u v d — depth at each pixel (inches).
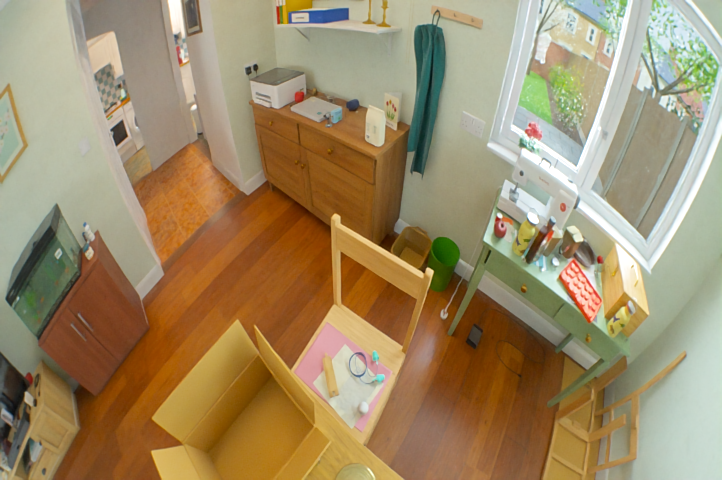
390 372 38.86
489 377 55.63
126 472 29.94
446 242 68.37
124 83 101.81
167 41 79.58
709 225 14.14
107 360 39.92
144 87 81.05
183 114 108.57
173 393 14.81
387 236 81.61
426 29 42.01
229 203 88.04
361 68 59.60
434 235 73.63
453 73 46.29
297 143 65.29
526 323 64.44
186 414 16.06
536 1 29.12
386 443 47.11
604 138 32.04
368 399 36.16
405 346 39.88
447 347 60.54
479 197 57.67
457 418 50.14
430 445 46.83
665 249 26.18
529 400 51.29
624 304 27.76
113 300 40.31
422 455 45.61
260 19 62.80
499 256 41.13
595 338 32.71
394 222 76.56
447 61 45.63
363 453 22.14
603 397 48.02
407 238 80.95
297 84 65.30
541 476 39.65
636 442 25.33
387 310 66.12
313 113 59.49
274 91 60.49
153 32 71.33
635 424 27.78
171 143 110.59
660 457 16.75
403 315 65.47
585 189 39.99
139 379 45.44
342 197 65.04
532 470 40.98
